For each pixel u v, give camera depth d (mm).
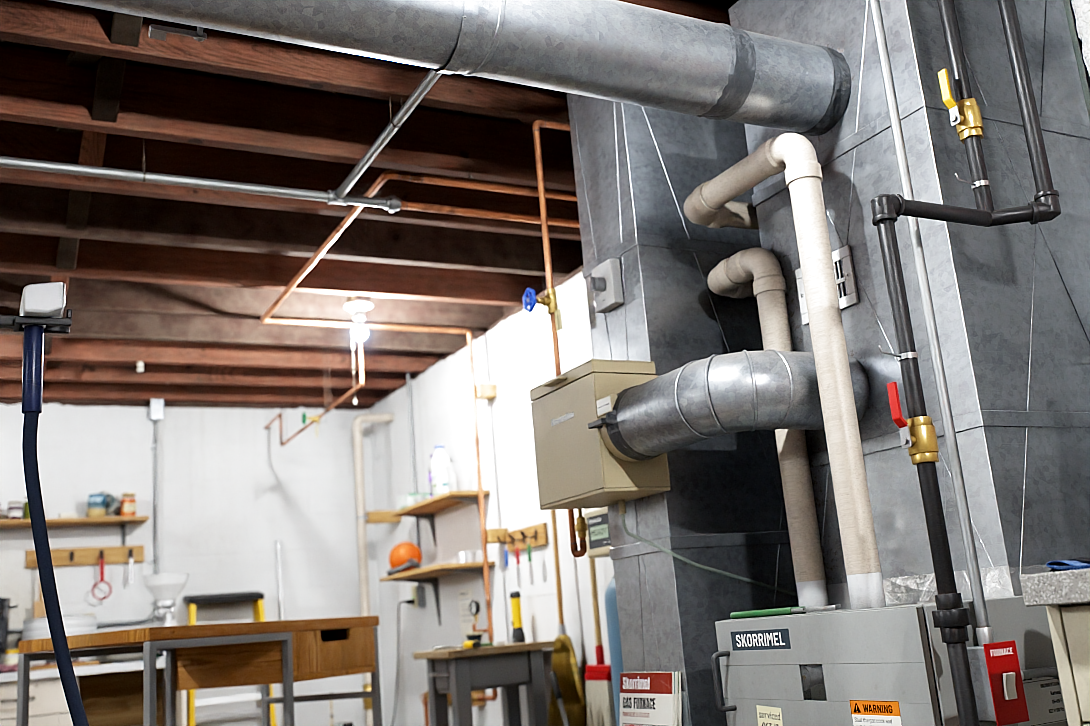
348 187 3177
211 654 3482
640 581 2466
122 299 4366
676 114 2682
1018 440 1900
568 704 4070
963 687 1541
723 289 2461
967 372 1900
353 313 4814
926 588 1963
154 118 2928
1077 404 1999
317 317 4731
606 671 3854
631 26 1936
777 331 2272
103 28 2504
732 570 2424
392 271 4501
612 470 2313
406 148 3267
